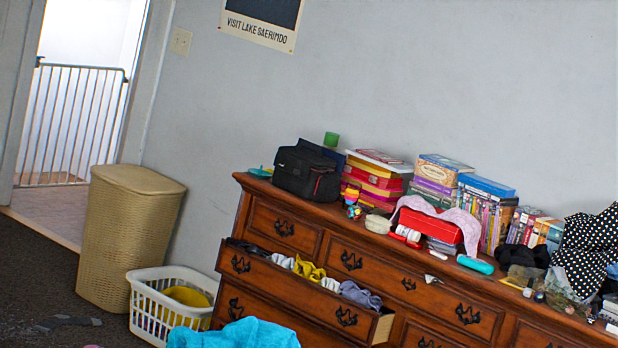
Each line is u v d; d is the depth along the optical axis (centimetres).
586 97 418.5
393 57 465.2
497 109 439.4
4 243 569.2
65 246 586.2
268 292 433.6
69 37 716.2
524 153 433.8
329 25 482.6
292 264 432.9
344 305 413.7
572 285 390.7
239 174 451.8
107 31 696.7
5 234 582.2
